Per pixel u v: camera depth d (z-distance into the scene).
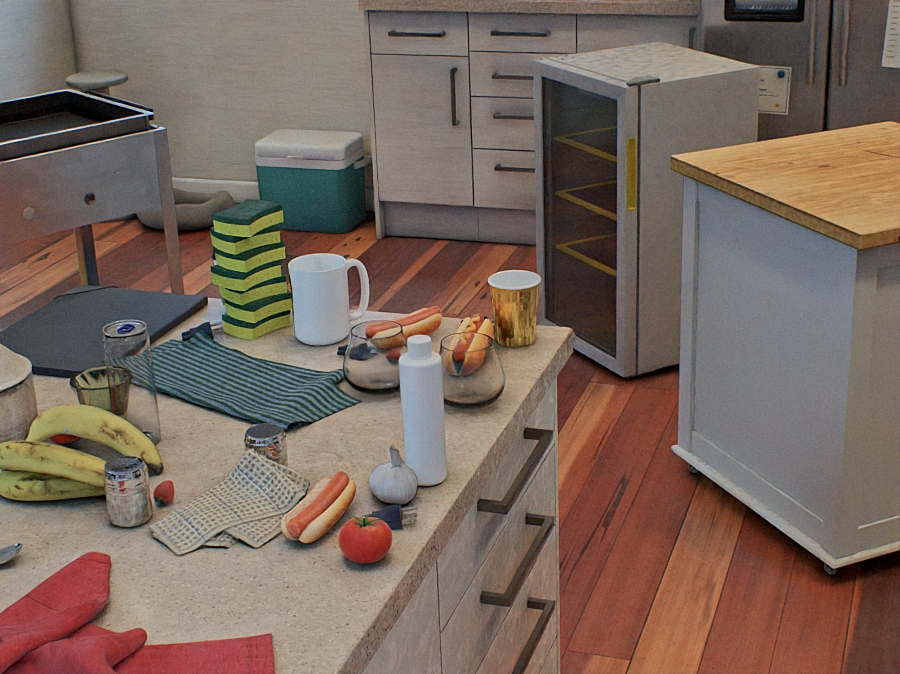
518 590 1.991
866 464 3.166
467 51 5.266
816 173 3.313
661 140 4.099
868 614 3.132
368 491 1.779
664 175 4.142
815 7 4.424
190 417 1.997
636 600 3.217
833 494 3.173
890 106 4.517
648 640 3.072
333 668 1.439
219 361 2.171
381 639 1.545
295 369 2.134
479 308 4.917
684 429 3.707
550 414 2.249
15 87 5.801
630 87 3.998
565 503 3.638
